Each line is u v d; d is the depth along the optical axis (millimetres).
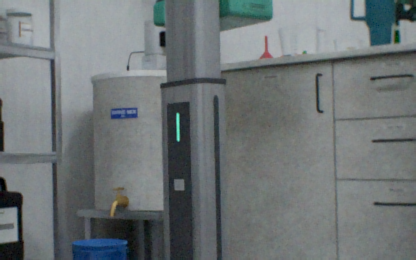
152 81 3125
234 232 2765
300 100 2600
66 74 3485
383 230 2413
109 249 2814
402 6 2520
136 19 3833
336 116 2516
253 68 2739
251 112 2722
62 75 3463
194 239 2151
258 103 2704
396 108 2389
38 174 3324
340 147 2507
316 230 2560
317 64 2561
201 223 2134
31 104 3303
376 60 2431
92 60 3631
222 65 2766
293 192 2615
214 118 2154
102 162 3216
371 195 2439
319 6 3199
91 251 2803
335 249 2516
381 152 2419
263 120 2691
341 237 2503
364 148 2455
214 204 2144
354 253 2474
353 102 2479
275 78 2662
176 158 2212
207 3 2171
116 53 3776
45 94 3373
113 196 3163
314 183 2565
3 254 2719
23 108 3265
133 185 3121
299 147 2601
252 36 3404
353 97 2479
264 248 2686
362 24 3079
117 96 3155
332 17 3161
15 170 3217
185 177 2179
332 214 2523
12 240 2759
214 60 2181
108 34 3732
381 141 2378
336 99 2517
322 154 2547
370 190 2441
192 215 2158
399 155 2382
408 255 2362
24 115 3268
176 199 2213
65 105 3473
